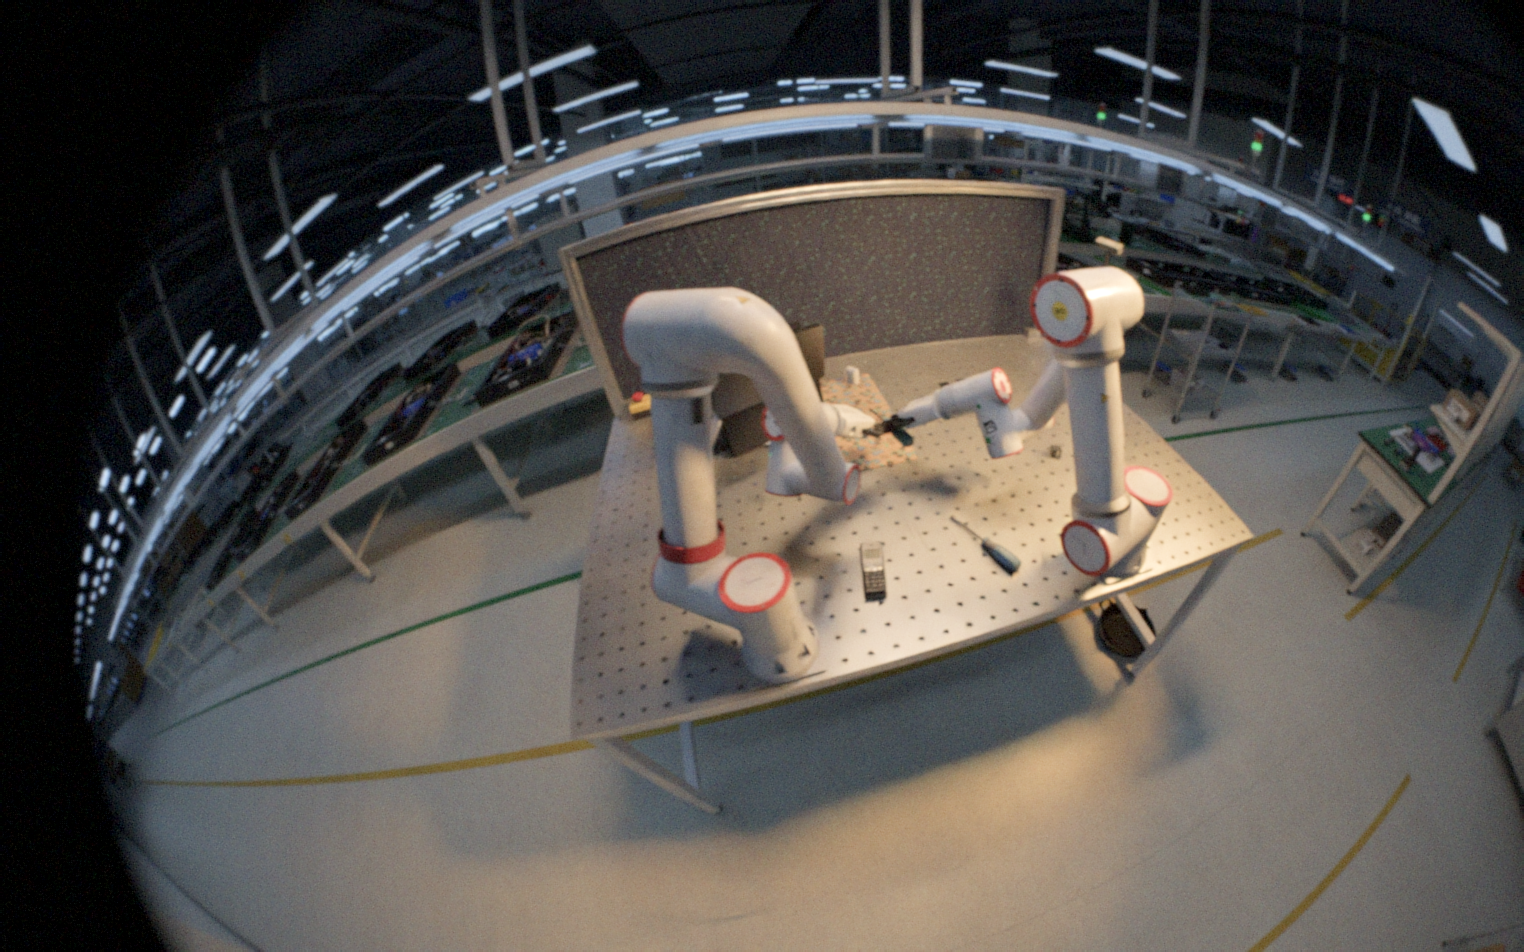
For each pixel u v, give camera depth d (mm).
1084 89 7432
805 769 1539
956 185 1216
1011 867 1308
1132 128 8191
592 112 5319
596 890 1197
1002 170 7836
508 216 1568
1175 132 7091
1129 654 1719
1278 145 5006
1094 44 3499
